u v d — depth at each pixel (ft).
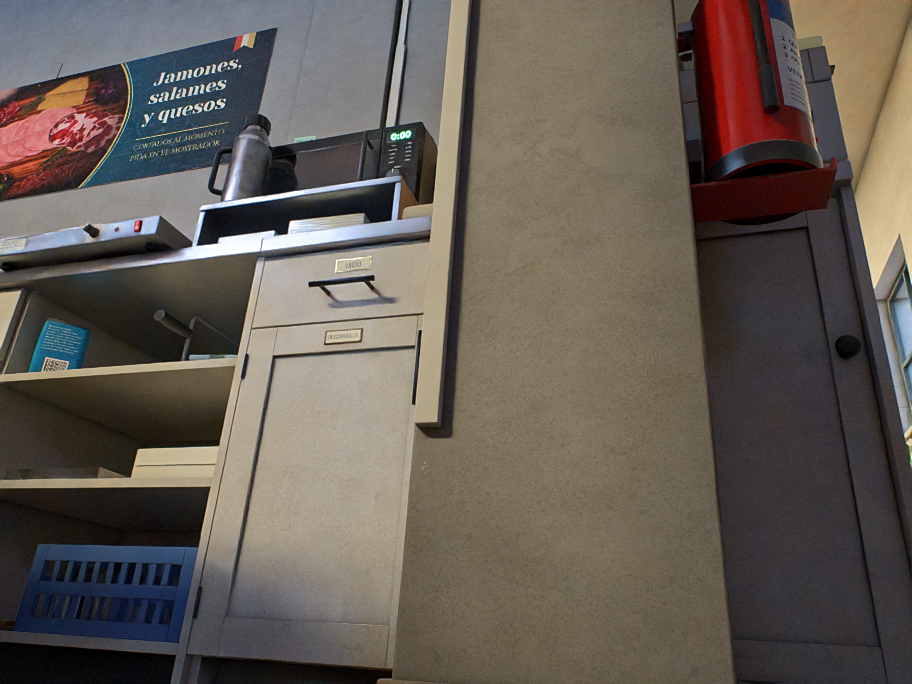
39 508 5.427
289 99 8.231
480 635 2.453
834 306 3.614
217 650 3.768
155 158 8.502
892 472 3.218
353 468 4.001
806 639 3.080
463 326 2.992
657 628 2.296
